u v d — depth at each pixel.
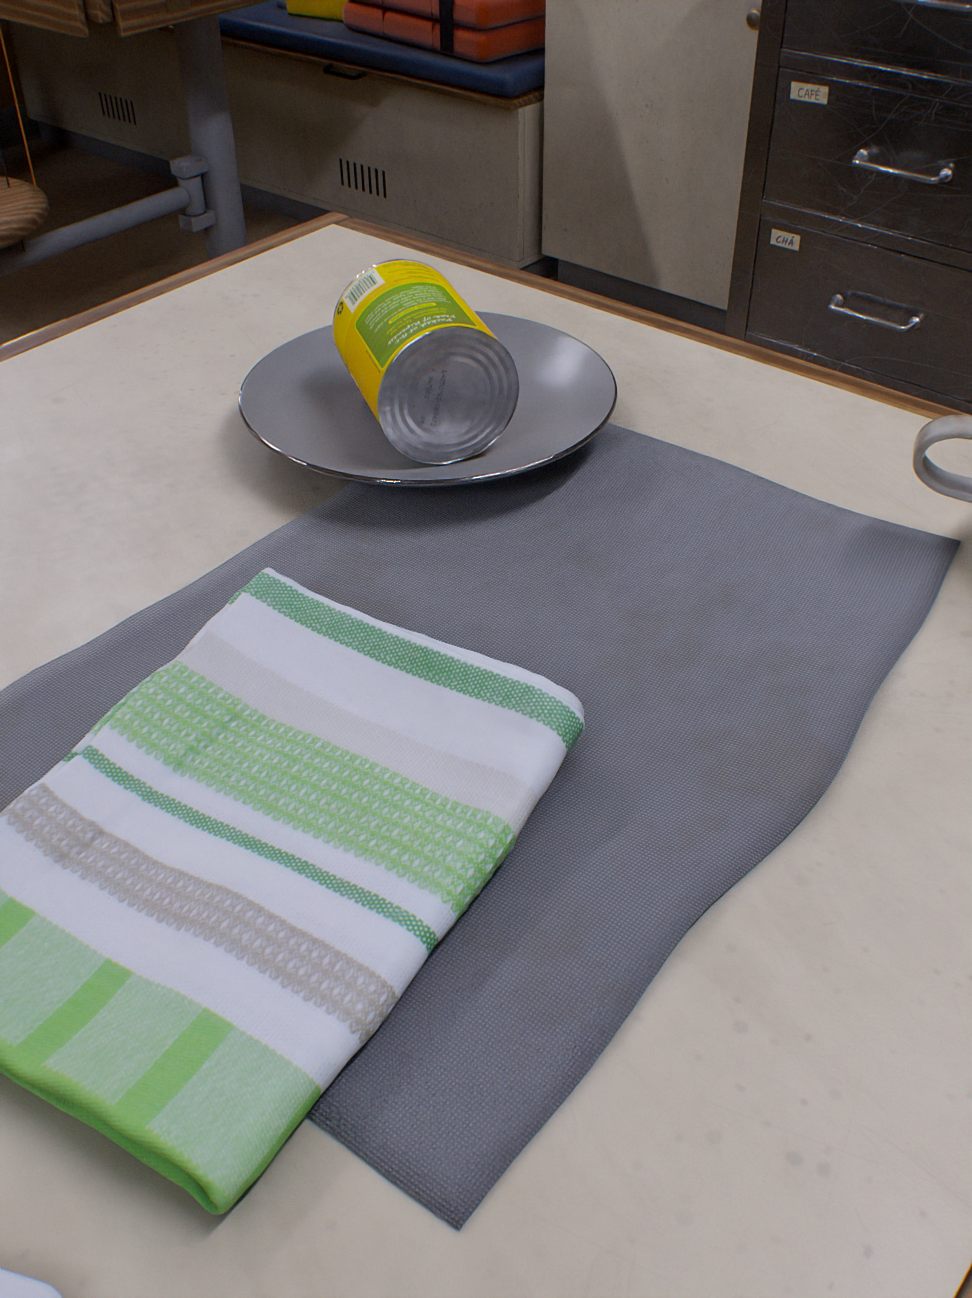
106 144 3.346
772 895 0.452
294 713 0.499
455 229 2.665
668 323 0.822
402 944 0.414
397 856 0.440
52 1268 0.350
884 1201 0.363
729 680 0.541
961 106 1.695
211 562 0.616
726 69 2.141
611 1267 0.350
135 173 3.286
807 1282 0.346
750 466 0.681
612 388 0.691
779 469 0.679
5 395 0.753
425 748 0.485
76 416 0.732
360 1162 0.375
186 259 2.828
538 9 2.432
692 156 2.269
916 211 1.810
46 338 0.814
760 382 0.756
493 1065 0.398
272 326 0.823
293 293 0.863
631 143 2.338
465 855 0.440
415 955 0.415
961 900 0.450
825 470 0.678
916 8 1.668
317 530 0.634
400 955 0.412
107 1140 0.381
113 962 0.414
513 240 2.577
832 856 0.466
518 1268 0.350
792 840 0.473
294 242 0.935
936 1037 0.406
